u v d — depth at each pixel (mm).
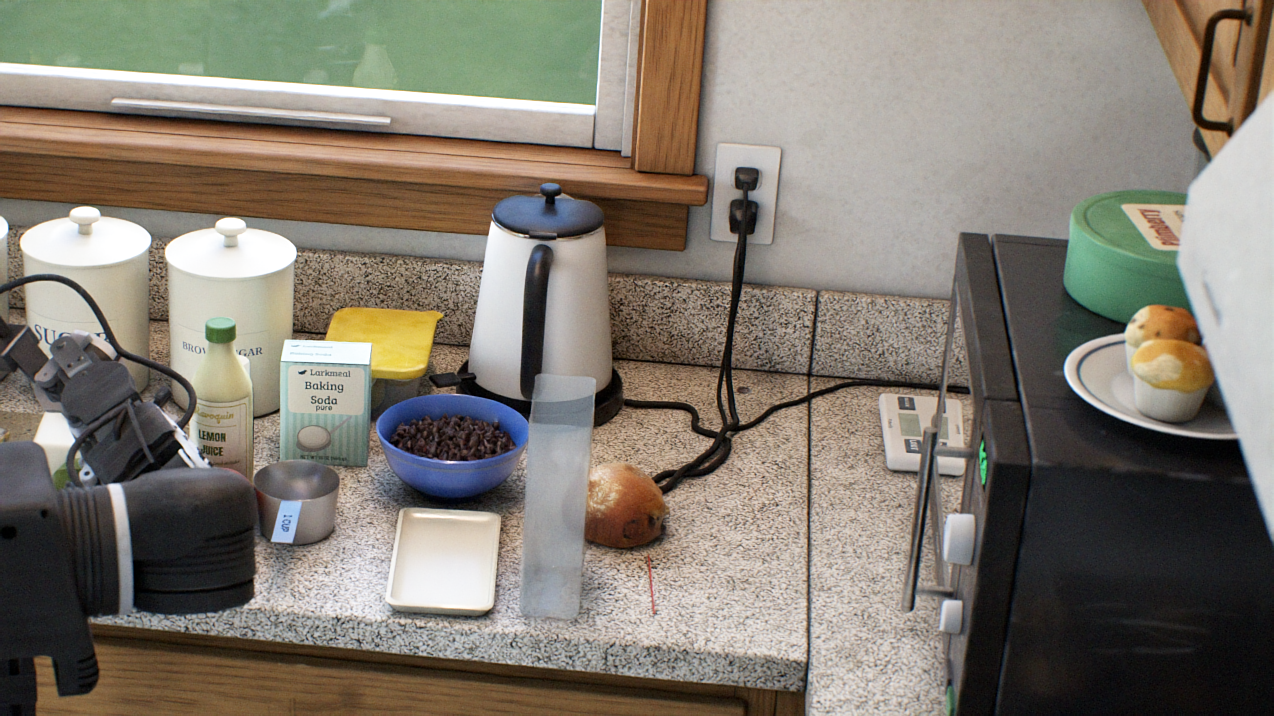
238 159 2733
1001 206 2693
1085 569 2005
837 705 2173
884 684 2207
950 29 2615
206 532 1821
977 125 2657
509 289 2599
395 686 2320
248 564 1855
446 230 2772
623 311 2782
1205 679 2035
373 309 2740
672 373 2782
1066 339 2189
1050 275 2321
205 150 2737
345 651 2335
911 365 2766
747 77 2666
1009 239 2400
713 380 2769
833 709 2167
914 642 2274
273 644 2341
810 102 2670
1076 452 1987
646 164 2707
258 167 2734
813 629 2290
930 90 2647
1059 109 2637
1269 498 1218
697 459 2573
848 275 2750
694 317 2774
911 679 2216
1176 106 2619
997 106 2645
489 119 2772
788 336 2770
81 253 2587
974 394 2157
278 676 2332
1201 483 1960
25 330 2267
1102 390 2069
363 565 2367
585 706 2303
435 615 2288
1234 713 2045
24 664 1848
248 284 2565
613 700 2297
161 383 2712
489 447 2478
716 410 2700
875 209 2712
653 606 2313
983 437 2054
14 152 2766
